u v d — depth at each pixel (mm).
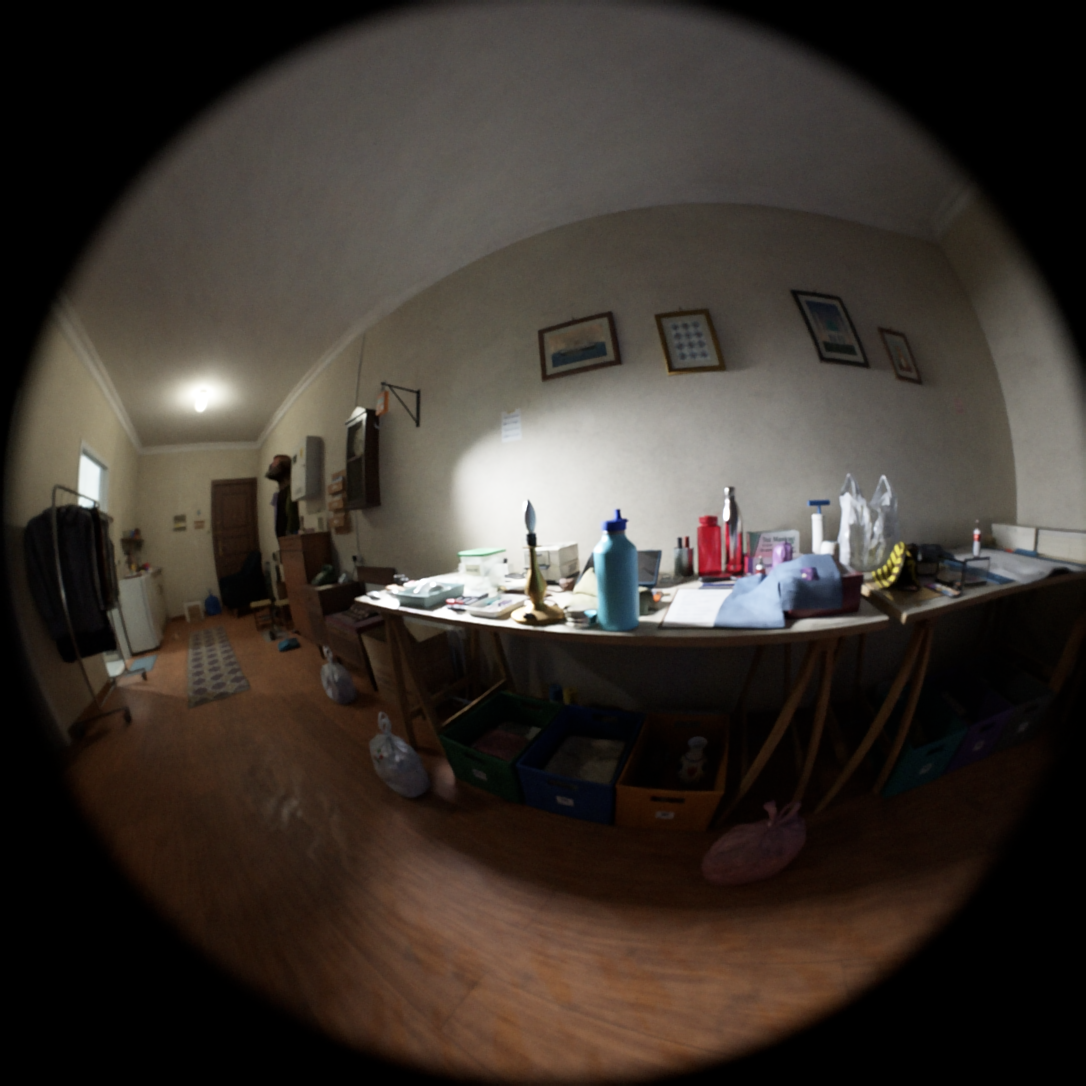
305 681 1646
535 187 927
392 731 1295
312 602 1924
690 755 853
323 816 572
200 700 833
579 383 1322
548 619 752
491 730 1149
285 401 2815
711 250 938
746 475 1075
